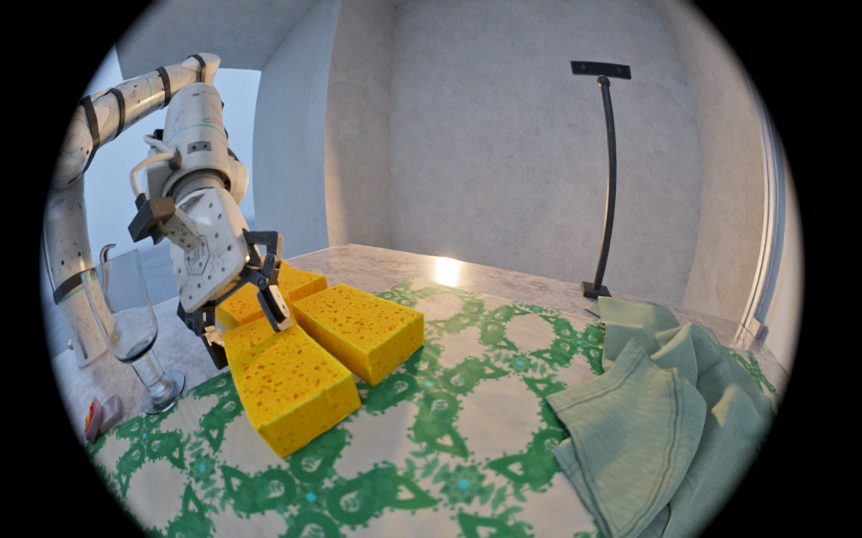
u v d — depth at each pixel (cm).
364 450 11.4
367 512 7.1
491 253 113.1
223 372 15.4
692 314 20.6
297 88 95.6
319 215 108.1
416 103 109.1
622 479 5.3
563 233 88.8
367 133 111.8
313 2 61.3
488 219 108.8
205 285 13.2
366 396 16.3
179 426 7.4
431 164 117.3
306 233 121.7
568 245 88.8
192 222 12.2
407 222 138.6
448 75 92.3
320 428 12.0
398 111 117.4
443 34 81.5
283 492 7.0
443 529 6.2
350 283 40.4
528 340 23.2
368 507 7.4
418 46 92.6
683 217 48.0
